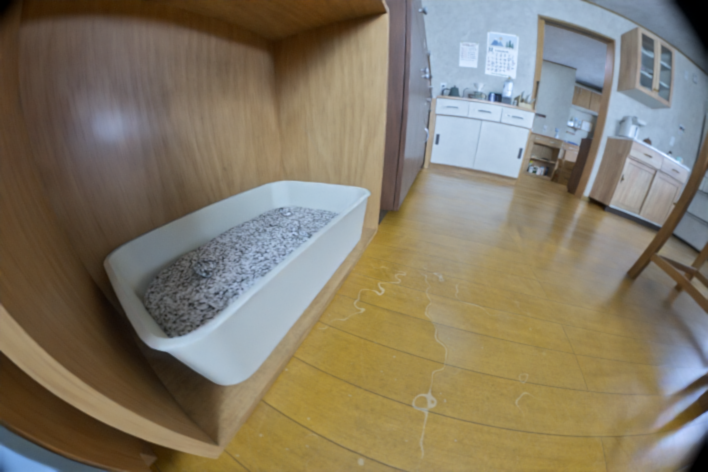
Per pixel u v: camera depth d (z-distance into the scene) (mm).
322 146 536
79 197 173
